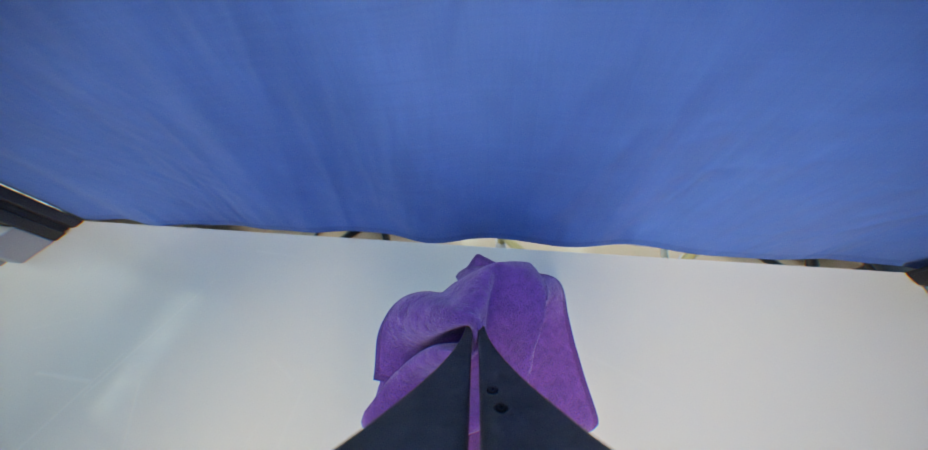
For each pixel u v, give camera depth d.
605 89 0.113
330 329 0.194
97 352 0.188
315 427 0.152
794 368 0.156
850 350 0.160
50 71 0.127
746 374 0.157
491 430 0.057
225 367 0.178
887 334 0.164
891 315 0.173
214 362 0.180
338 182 0.195
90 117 0.157
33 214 0.267
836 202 0.147
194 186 0.217
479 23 0.100
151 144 0.172
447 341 0.174
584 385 0.159
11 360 0.185
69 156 0.193
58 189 0.251
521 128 0.141
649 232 0.212
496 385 0.077
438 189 0.183
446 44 0.106
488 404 0.068
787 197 0.150
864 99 0.099
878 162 0.120
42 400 0.165
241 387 0.168
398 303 0.166
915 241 0.172
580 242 0.225
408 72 0.114
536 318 0.151
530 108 0.130
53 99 0.147
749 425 0.139
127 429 0.152
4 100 0.148
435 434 0.056
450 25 0.100
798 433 0.134
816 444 0.130
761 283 0.198
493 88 0.123
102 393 0.167
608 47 0.098
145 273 0.239
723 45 0.092
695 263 0.214
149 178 0.213
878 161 0.120
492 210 0.208
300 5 0.094
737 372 0.158
